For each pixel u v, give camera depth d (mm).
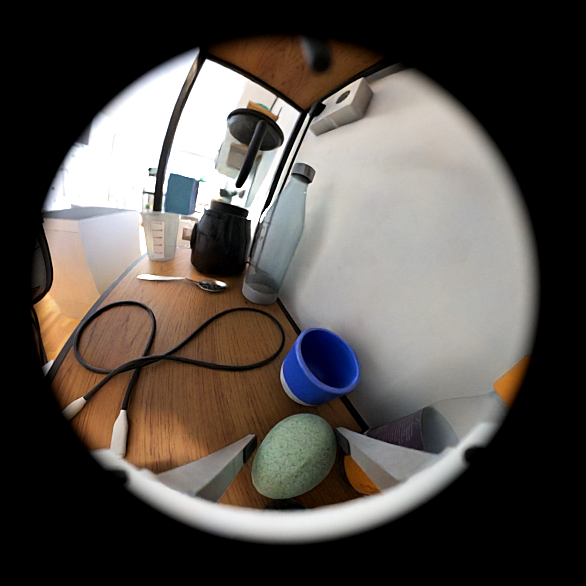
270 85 141
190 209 706
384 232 135
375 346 140
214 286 252
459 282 68
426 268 96
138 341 99
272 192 375
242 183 184
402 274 119
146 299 148
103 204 607
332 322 204
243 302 250
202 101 629
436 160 63
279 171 338
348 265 183
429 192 81
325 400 93
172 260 267
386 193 125
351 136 150
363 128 126
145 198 2150
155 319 134
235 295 258
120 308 111
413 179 92
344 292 188
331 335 152
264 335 200
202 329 161
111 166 1069
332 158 195
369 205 149
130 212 549
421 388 83
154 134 1148
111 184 1307
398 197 113
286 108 405
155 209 238
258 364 148
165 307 158
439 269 84
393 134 92
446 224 73
